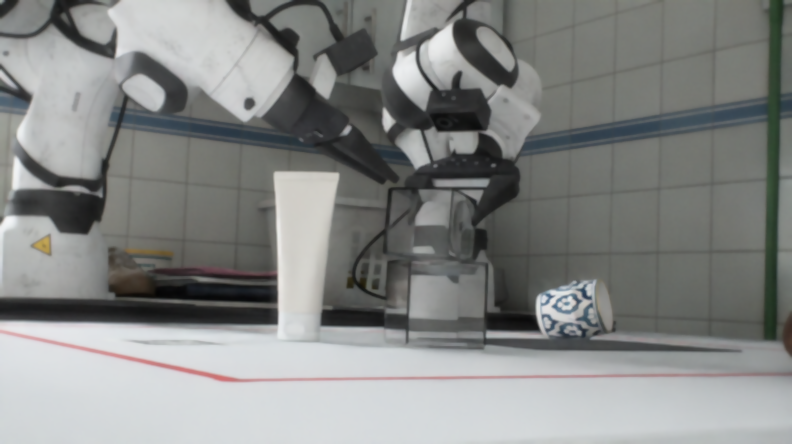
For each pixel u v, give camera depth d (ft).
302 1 3.437
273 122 3.438
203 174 8.775
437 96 3.945
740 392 1.802
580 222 8.394
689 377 2.146
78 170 4.340
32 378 1.532
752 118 7.070
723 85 7.300
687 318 7.406
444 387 1.648
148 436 0.973
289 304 3.077
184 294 7.006
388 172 3.535
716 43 7.380
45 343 2.464
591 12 8.477
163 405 1.237
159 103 3.503
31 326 3.436
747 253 7.022
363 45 3.470
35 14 4.444
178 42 3.244
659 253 7.670
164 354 2.212
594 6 8.453
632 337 4.916
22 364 1.793
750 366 2.695
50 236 4.263
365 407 1.301
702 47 7.483
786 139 6.836
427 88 4.333
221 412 1.188
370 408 1.292
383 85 4.480
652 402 1.536
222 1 3.325
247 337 3.213
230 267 8.884
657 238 7.697
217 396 1.367
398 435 1.047
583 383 1.855
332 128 3.320
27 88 4.542
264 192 9.102
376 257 9.756
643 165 7.870
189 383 1.543
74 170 4.328
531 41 9.084
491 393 1.574
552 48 8.844
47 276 4.229
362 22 8.481
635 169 7.935
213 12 3.264
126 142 8.399
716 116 7.327
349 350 2.671
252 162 9.046
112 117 8.339
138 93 3.515
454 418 1.219
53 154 4.292
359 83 8.440
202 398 1.335
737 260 7.086
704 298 7.294
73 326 3.552
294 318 3.069
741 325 7.019
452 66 4.231
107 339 2.749
